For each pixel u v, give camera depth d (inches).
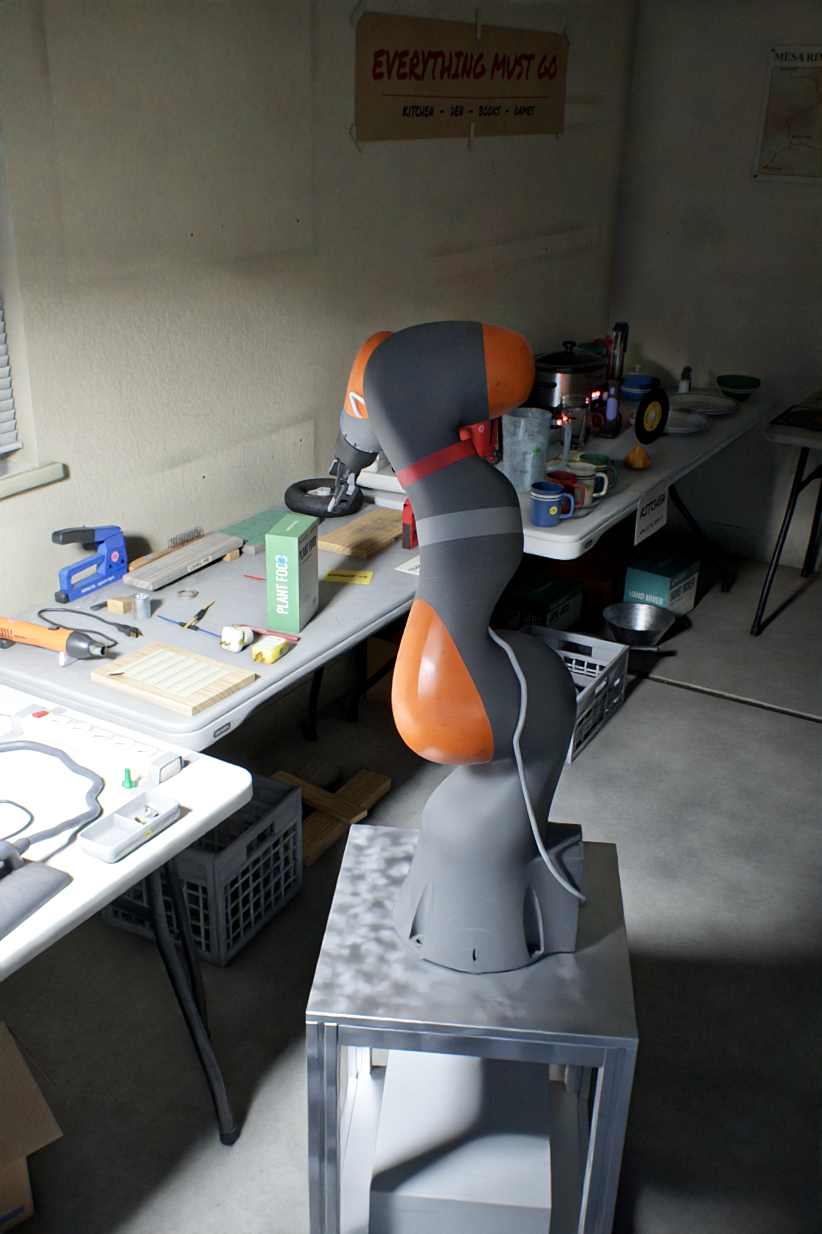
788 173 172.66
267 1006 98.15
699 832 122.87
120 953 103.69
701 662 159.78
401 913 66.65
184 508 114.52
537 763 61.68
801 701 150.11
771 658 161.42
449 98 136.97
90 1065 91.79
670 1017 98.09
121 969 101.82
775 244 177.13
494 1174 71.28
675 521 200.64
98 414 101.88
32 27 86.98
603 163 177.49
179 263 105.89
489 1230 70.47
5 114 86.79
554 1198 74.63
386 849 74.28
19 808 70.47
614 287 191.69
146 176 100.03
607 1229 65.64
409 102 130.30
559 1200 74.51
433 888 64.29
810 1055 94.55
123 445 105.37
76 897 63.02
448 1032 60.73
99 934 105.93
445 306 147.79
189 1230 78.76
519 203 157.88
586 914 68.86
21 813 70.11
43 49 88.25
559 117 161.43
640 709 147.17
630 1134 86.93
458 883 63.32
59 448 99.02
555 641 149.43
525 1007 61.73
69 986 99.75
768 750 138.65
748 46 169.58
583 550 118.26
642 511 130.66
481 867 62.71
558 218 168.98
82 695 83.92
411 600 102.62
